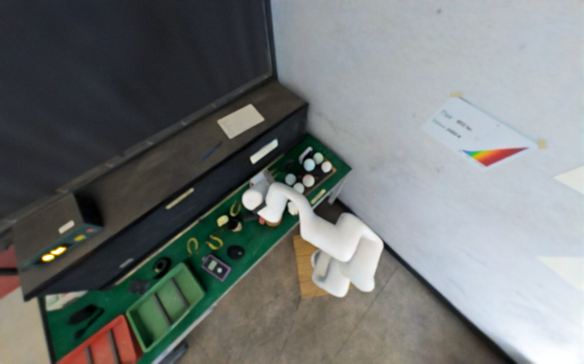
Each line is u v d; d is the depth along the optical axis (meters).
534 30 0.407
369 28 0.655
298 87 1.182
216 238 1.019
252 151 0.989
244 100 1.081
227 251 0.960
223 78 0.934
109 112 0.702
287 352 1.354
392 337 1.394
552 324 0.845
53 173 0.701
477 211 0.778
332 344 1.375
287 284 1.557
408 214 1.139
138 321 0.831
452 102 0.603
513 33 0.430
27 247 0.624
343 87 0.907
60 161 0.694
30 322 0.849
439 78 0.591
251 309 1.476
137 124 0.793
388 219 1.350
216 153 0.904
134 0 0.561
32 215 0.735
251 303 1.495
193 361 1.331
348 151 1.203
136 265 0.936
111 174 0.849
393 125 0.827
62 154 0.684
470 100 0.566
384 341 1.384
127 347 0.805
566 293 0.710
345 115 1.017
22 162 0.623
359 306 1.485
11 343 0.814
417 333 1.406
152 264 0.962
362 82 0.810
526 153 0.544
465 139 0.642
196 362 1.329
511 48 0.446
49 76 0.547
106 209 0.770
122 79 0.663
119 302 0.885
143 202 0.785
